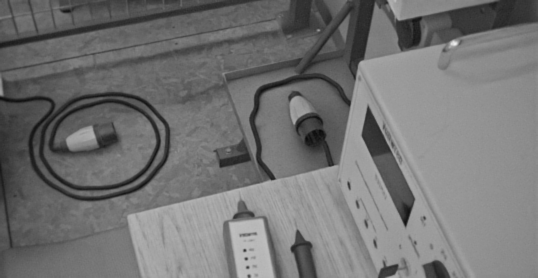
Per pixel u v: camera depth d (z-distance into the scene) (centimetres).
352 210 106.3
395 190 89.3
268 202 109.5
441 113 87.9
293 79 195.3
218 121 226.1
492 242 78.3
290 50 244.1
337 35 242.5
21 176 211.6
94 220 204.6
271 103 191.4
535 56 93.9
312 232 107.0
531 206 81.1
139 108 226.0
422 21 141.3
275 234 106.5
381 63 92.0
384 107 88.1
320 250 105.4
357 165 100.3
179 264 103.1
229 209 108.5
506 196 81.6
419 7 119.9
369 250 103.0
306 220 108.1
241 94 192.6
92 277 194.5
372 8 185.8
